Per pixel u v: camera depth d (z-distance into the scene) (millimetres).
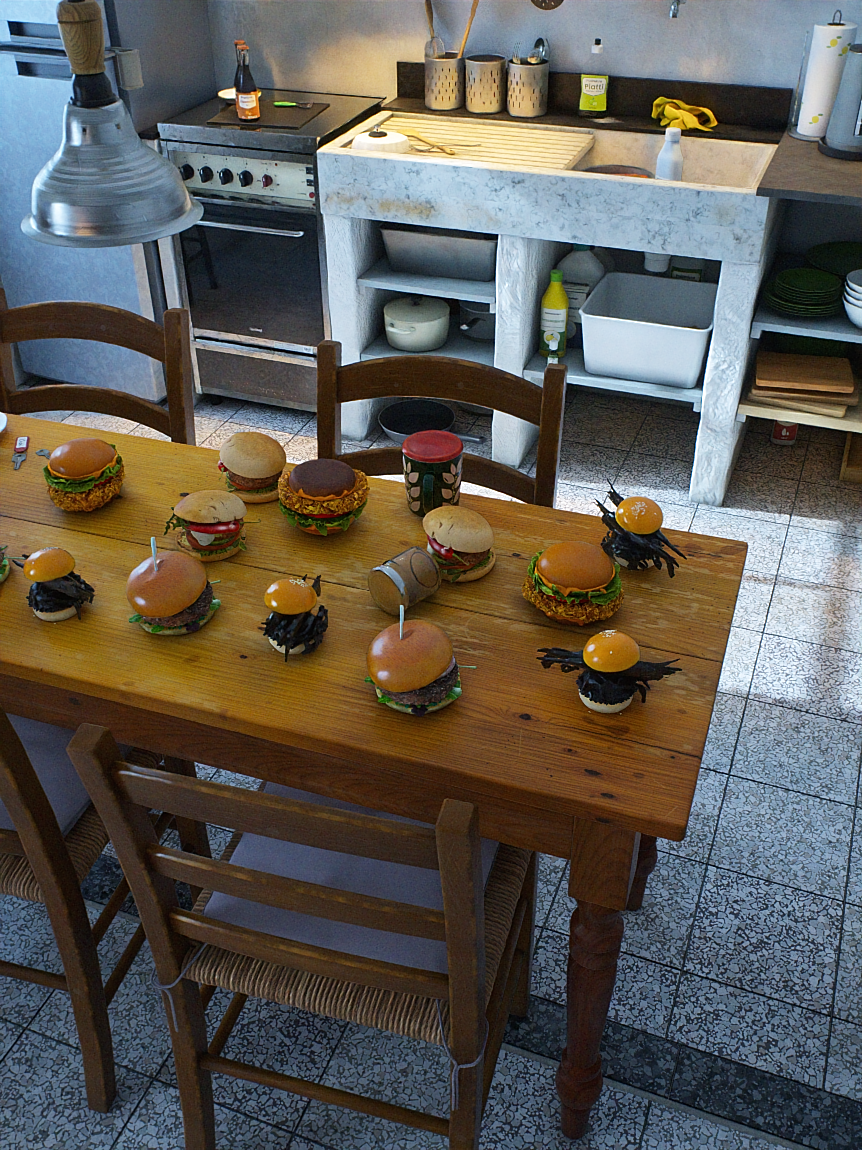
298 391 3539
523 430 3341
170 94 3359
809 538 3058
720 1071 1826
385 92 3480
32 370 3801
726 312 2879
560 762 1308
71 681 1447
